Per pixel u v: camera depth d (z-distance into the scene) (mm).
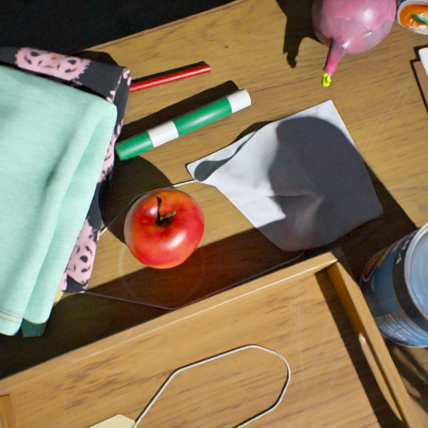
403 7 551
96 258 503
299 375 478
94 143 503
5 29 1559
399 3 552
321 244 502
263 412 470
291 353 482
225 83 551
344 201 516
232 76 553
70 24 1570
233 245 510
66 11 1579
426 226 406
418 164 536
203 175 523
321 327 489
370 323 457
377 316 472
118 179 523
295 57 560
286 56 560
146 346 480
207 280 502
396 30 570
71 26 1569
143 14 1586
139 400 469
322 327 489
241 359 480
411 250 401
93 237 494
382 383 479
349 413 472
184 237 457
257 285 462
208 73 553
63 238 485
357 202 519
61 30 1564
